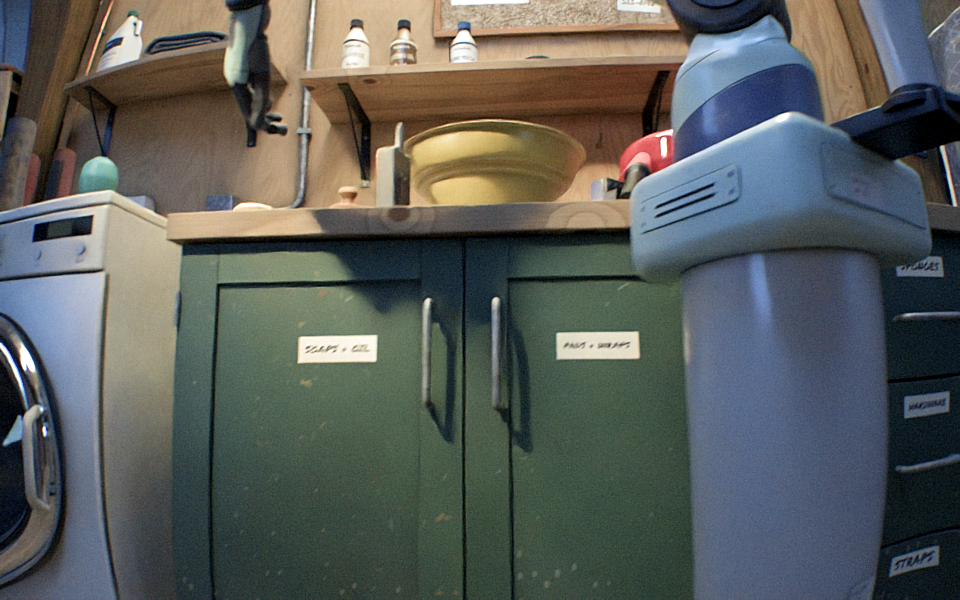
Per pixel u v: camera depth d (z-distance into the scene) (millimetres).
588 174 1488
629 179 956
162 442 992
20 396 780
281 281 871
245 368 863
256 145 1556
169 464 1009
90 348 827
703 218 479
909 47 387
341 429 842
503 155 907
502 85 1359
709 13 550
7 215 873
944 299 807
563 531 804
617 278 846
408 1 1585
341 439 840
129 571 843
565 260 849
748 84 514
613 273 842
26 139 994
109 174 917
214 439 852
